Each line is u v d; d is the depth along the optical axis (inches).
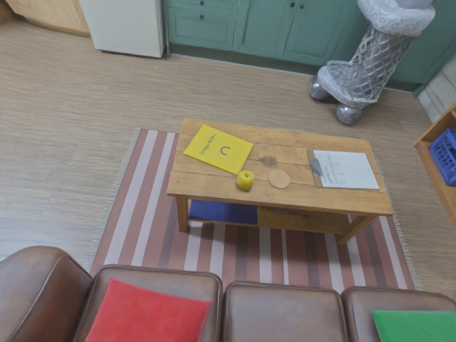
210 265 53.64
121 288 31.30
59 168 61.85
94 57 88.16
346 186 48.27
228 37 86.79
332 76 81.71
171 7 79.95
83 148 66.12
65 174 61.17
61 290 28.94
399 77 95.35
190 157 47.40
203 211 54.63
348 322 37.50
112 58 89.14
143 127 72.98
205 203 55.77
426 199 72.31
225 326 34.93
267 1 77.89
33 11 88.09
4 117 68.26
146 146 68.99
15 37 87.31
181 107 79.77
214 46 89.43
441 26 82.38
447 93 89.18
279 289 38.38
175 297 31.85
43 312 26.92
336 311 37.16
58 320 28.99
